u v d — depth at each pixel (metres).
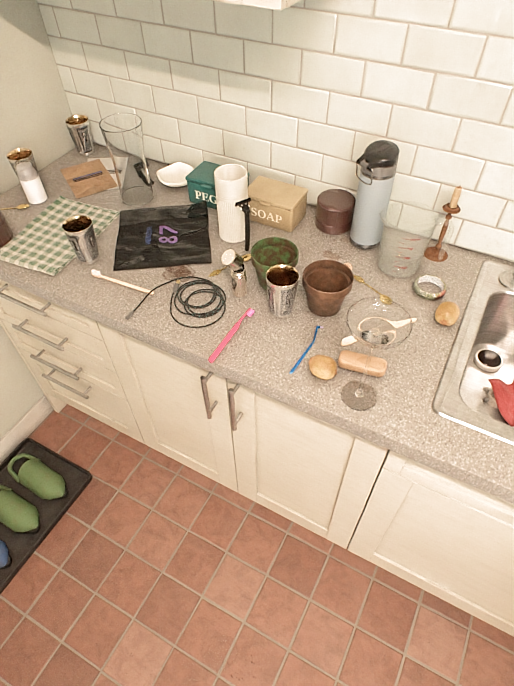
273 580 1.561
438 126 1.042
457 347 1.002
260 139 1.282
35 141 1.479
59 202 1.366
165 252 1.214
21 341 1.612
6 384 1.733
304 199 1.266
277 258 1.146
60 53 1.407
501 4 0.851
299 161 1.269
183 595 1.535
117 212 1.340
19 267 1.197
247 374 0.969
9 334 1.607
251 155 1.329
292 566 1.586
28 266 1.188
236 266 1.037
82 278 1.167
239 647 1.441
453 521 1.060
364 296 1.111
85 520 1.697
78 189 1.420
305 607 1.509
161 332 1.048
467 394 1.133
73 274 1.177
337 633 1.459
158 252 1.213
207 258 1.200
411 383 0.949
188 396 1.279
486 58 0.916
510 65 0.905
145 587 1.552
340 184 1.257
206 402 1.132
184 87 1.283
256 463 1.362
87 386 1.588
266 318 1.070
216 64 1.193
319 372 0.933
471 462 0.837
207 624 1.481
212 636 1.460
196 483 1.781
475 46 0.912
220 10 1.096
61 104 1.514
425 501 1.044
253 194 1.250
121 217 1.314
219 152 1.375
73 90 1.482
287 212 1.227
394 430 0.881
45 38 1.386
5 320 1.532
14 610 1.515
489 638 1.445
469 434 0.873
